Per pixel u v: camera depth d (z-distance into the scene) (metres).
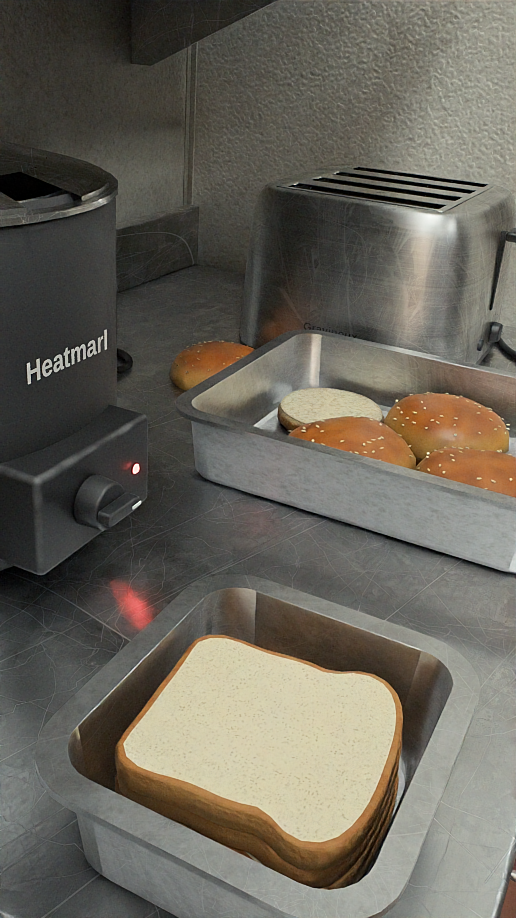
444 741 0.375
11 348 0.490
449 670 0.418
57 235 0.492
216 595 0.464
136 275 1.206
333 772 0.367
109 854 0.360
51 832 0.396
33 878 0.374
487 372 0.806
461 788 0.436
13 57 0.948
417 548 0.638
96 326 0.555
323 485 0.653
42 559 0.524
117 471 0.575
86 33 1.043
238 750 0.374
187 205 1.308
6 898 0.365
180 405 0.685
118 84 1.122
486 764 0.452
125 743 0.373
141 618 0.541
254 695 0.405
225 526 0.648
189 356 0.890
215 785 0.356
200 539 0.629
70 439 0.549
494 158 1.118
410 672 0.437
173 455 0.748
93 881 0.375
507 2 1.046
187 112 1.280
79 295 0.525
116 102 1.128
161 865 0.345
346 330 0.899
